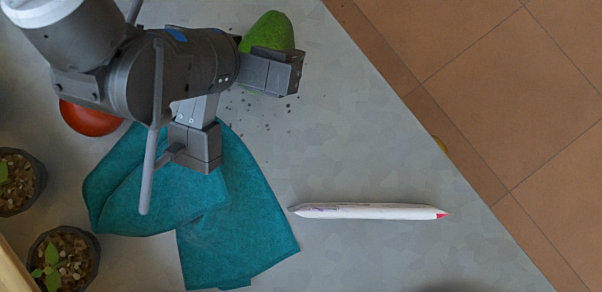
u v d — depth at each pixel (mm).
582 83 1548
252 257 665
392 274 671
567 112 1539
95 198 674
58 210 687
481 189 1517
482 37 1568
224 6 714
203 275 661
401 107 695
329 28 709
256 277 673
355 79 700
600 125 1533
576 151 1525
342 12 1583
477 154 1529
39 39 417
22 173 638
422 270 671
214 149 588
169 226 664
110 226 662
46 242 630
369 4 1584
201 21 713
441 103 1547
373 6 1583
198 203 646
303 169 688
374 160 688
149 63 460
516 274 669
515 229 1503
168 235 681
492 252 673
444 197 681
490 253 672
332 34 708
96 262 617
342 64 703
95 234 683
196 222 650
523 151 1528
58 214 686
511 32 1568
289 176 687
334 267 673
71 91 464
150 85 465
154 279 675
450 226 677
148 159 463
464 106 1545
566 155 1525
